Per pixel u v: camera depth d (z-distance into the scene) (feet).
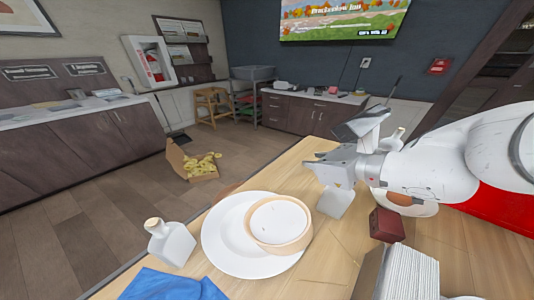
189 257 1.229
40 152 4.367
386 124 7.072
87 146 5.038
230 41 8.899
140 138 6.076
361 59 6.288
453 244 1.299
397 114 6.652
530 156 0.439
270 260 1.140
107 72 6.047
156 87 6.921
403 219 1.488
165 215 4.515
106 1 5.370
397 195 1.519
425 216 1.414
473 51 4.783
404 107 6.398
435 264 0.868
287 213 1.257
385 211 1.391
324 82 7.483
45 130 4.264
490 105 5.519
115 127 5.358
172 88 7.981
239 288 1.070
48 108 4.792
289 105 7.369
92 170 5.401
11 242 3.911
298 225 1.147
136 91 6.853
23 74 4.753
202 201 4.917
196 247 1.290
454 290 1.055
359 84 6.788
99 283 3.222
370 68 6.295
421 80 5.719
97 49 5.681
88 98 5.672
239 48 8.844
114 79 6.275
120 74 6.412
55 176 4.793
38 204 4.856
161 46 6.430
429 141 0.805
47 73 5.058
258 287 1.074
